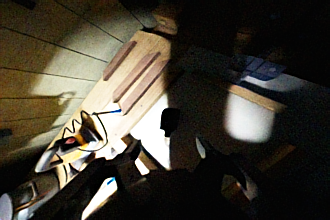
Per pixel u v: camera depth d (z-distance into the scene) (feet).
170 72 0.912
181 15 1.221
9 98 1.064
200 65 0.922
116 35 1.346
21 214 1.159
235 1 1.150
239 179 0.286
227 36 1.120
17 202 1.180
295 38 0.861
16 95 1.084
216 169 0.258
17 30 0.816
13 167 1.671
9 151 1.445
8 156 1.487
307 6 0.783
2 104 1.057
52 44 1.003
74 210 0.190
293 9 0.813
